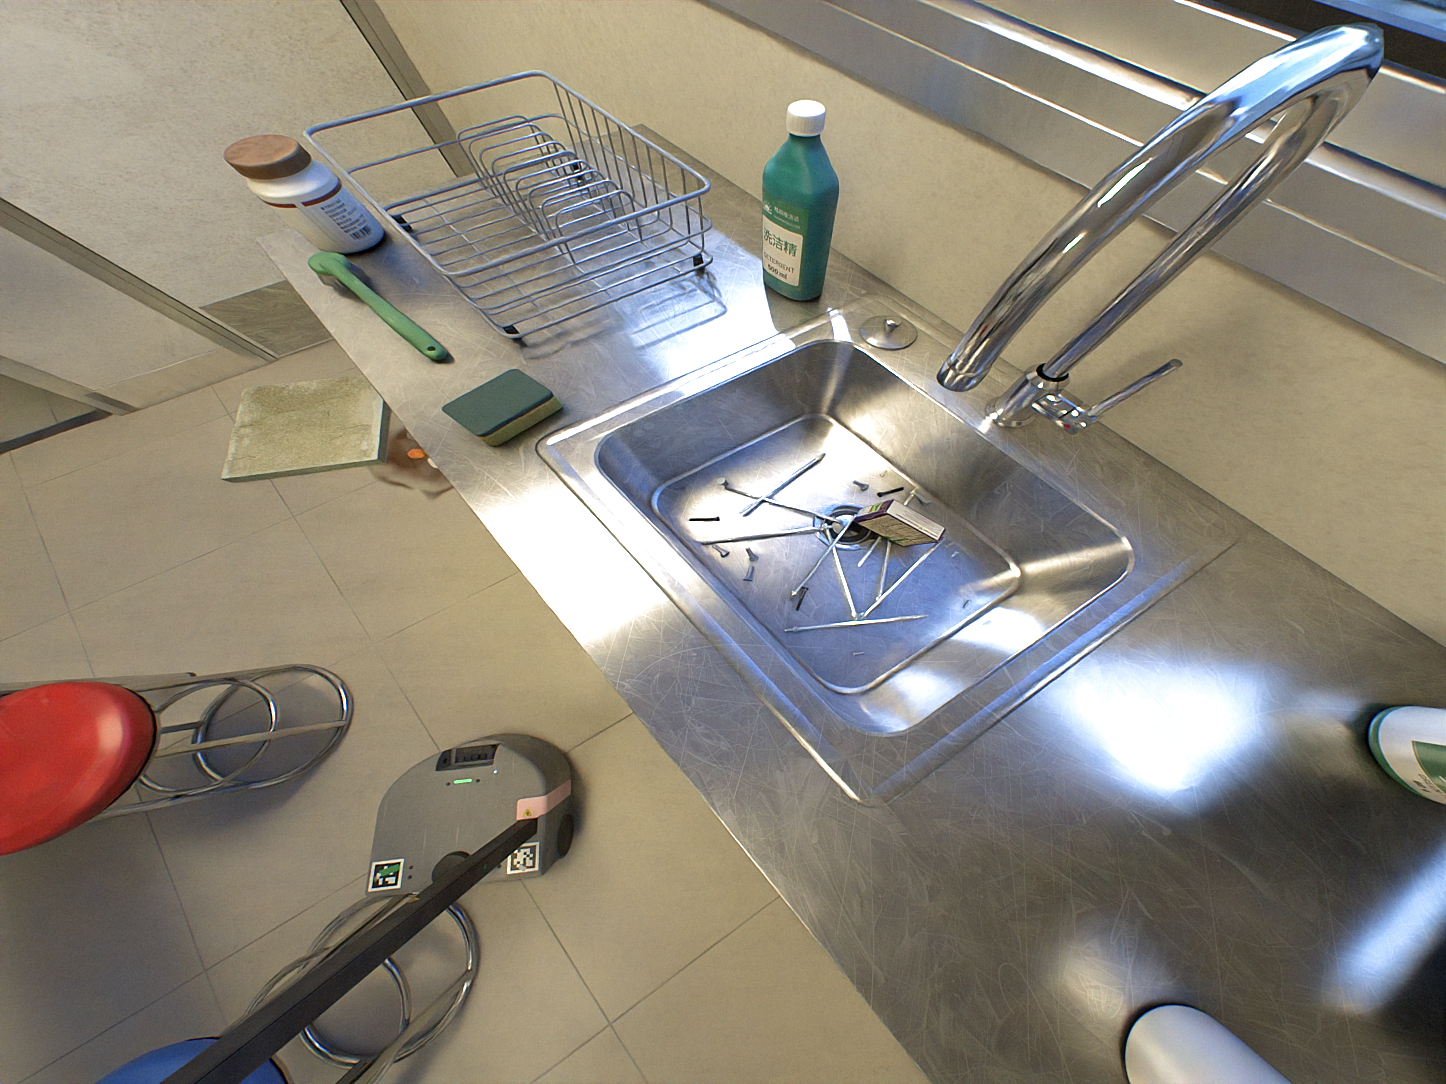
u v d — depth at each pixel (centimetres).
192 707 118.2
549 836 96.9
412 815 96.2
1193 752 37.8
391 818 95.9
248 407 152.4
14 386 159.3
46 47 92.5
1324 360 34.0
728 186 68.3
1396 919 33.5
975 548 62.6
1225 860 34.8
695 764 37.0
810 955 99.6
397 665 123.1
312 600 130.0
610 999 96.2
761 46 49.6
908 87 41.1
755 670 39.7
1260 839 35.4
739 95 56.5
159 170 113.7
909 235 52.8
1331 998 31.6
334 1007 95.2
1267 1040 30.7
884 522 56.8
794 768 37.0
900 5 37.5
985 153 40.9
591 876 104.8
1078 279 42.7
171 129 109.3
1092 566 49.2
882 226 54.6
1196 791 36.7
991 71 36.1
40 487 143.5
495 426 46.6
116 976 96.7
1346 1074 30.1
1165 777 37.1
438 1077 91.2
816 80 47.8
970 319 54.8
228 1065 40.7
